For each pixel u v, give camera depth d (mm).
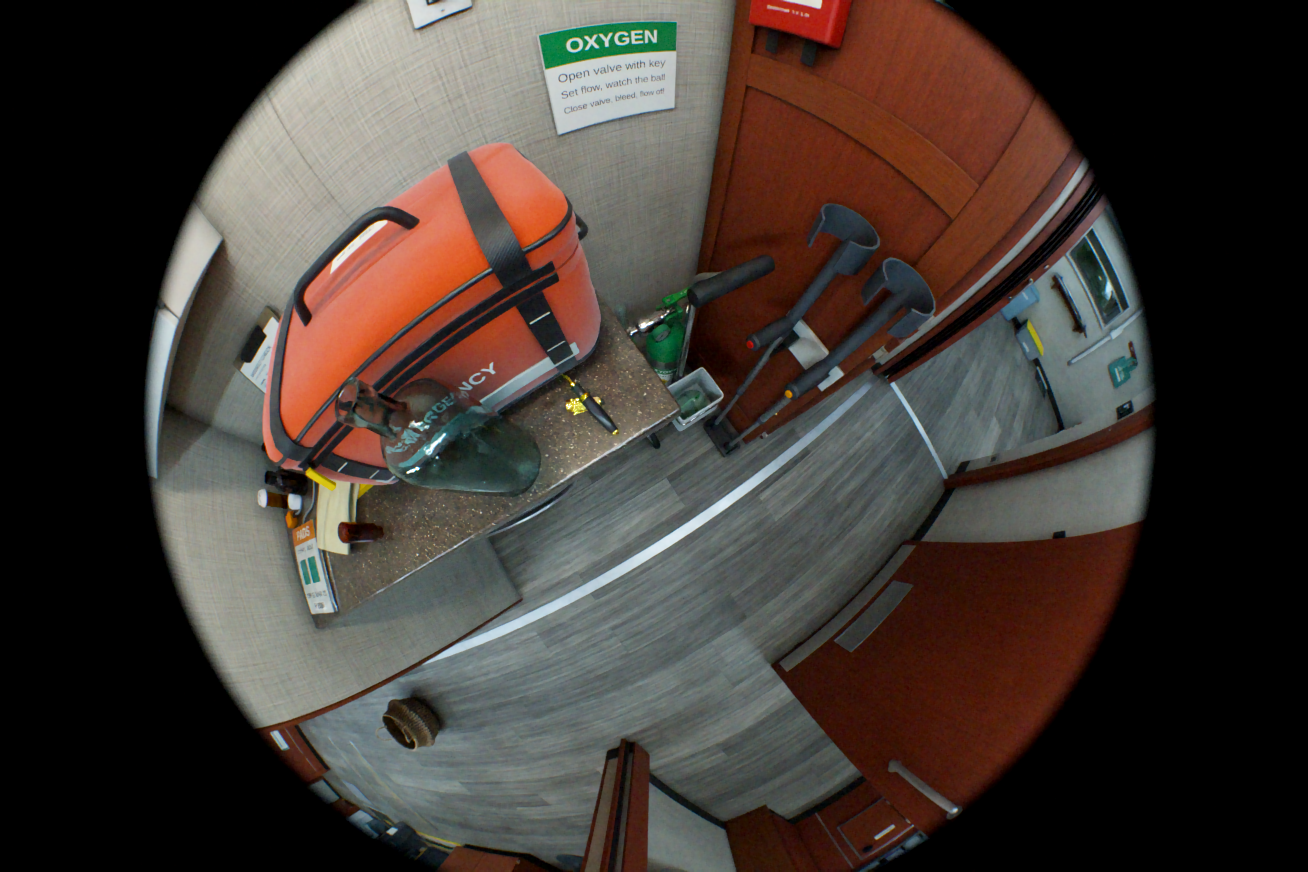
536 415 362
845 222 333
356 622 359
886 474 1279
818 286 441
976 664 288
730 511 1255
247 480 223
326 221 193
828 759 767
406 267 162
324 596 258
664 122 381
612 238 597
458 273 169
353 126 119
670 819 525
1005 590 389
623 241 623
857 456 1311
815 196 385
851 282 436
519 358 281
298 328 156
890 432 1342
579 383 341
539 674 1026
